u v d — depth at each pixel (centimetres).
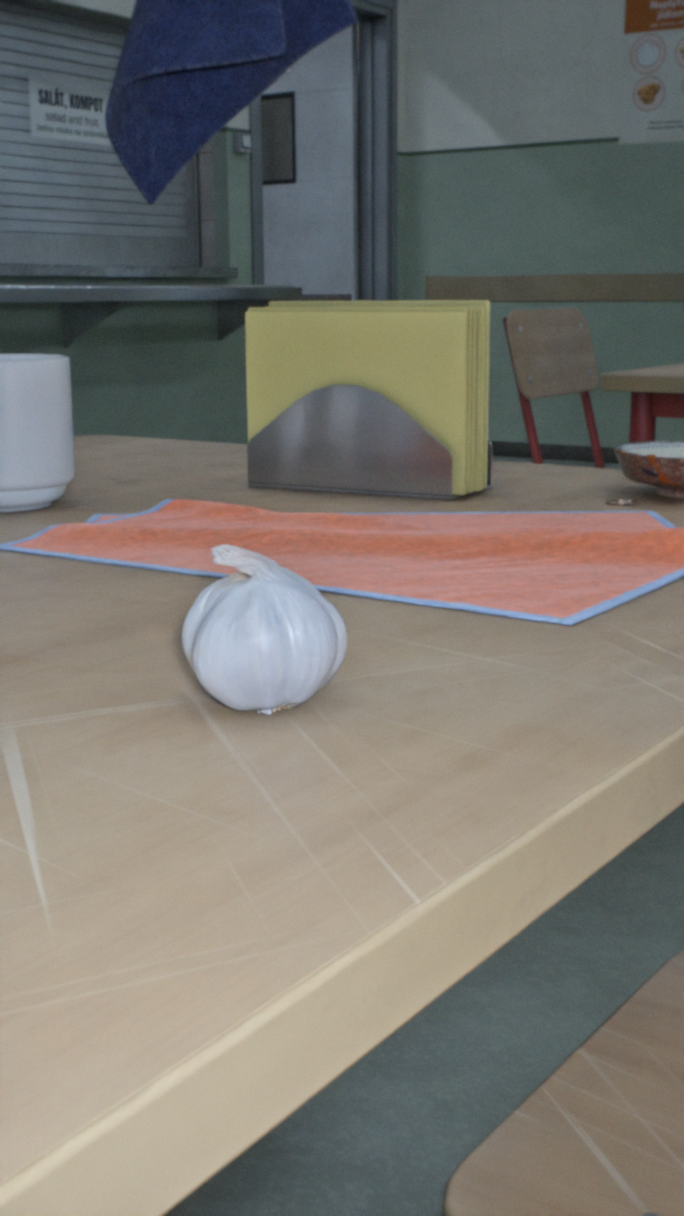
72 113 520.6
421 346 87.1
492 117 646.9
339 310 89.8
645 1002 78.7
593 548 68.0
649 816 40.3
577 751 39.8
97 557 68.9
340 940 28.3
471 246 665.1
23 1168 21.0
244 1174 126.2
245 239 585.0
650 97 604.2
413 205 678.4
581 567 65.5
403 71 666.4
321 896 30.3
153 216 562.5
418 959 29.9
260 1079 25.5
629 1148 65.3
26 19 497.7
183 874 31.5
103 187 538.2
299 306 94.5
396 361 88.2
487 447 90.0
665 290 615.7
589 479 97.1
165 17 90.6
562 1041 148.2
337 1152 129.4
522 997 157.5
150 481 97.9
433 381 87.2
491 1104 136.8
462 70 651.0
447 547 69.0
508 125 643.3
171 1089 23.4
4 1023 25.2
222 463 107.9
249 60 90.5
